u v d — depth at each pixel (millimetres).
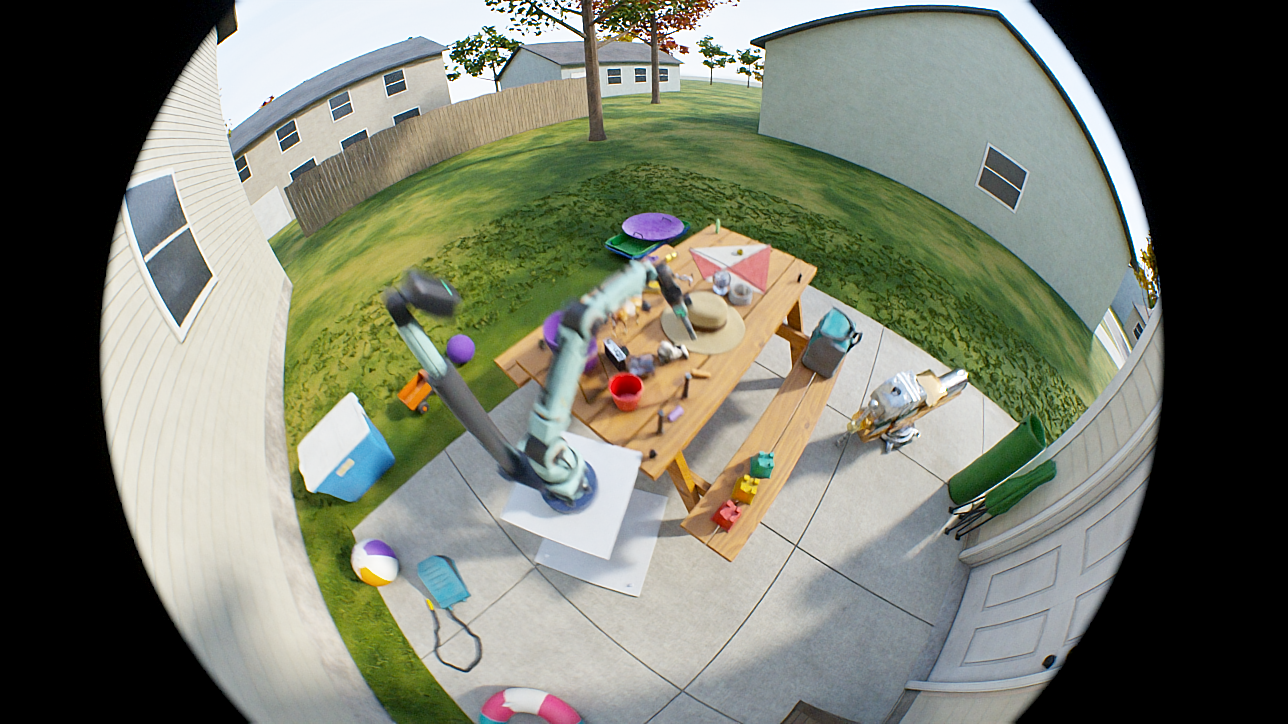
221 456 765
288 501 1302
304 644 527
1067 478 401
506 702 758
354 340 2513
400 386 2082
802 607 1110
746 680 899
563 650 1054
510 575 1299
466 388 505
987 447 1430
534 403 1994
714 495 1158
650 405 1097
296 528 1207
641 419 1062
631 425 1049
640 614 1181
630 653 1053
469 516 1499
